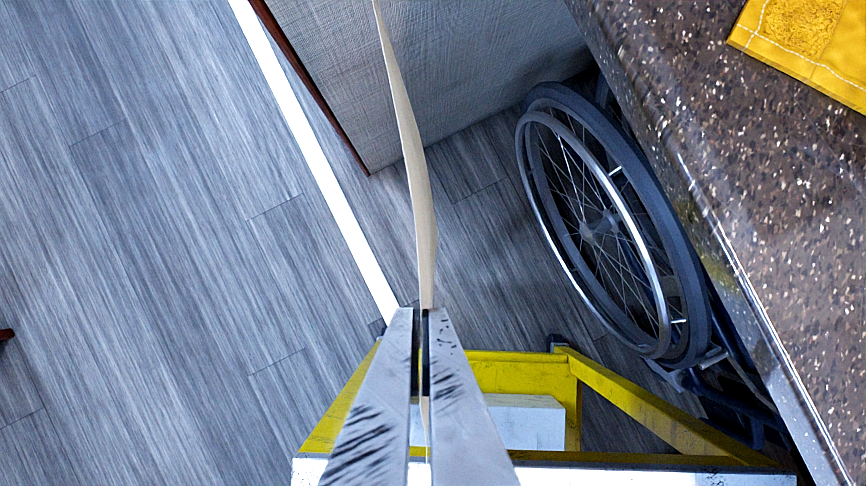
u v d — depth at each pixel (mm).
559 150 1247
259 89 1246
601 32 262
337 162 1238
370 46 604
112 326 1208
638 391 710
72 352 1203
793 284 250
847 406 247
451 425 107
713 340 1225
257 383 1205
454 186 1239
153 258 1219
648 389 1217
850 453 246
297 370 1208
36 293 1210
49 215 1221
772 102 255
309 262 1223
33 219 1220
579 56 1110
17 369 1199
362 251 1225
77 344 1204
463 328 1219
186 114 1240
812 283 250
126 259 1218
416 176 243
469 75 879
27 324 1205
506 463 96
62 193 1225
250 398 1203
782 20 253
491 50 813
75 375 1200
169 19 1253
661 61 256
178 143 1236
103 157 1231
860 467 245
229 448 1195
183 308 1213
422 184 285
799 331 249
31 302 1209
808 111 255
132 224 1223
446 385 121
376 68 671
